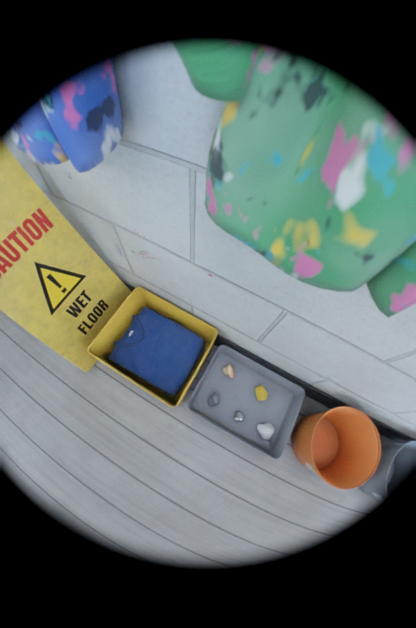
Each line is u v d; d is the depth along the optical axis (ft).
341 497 1.962
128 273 2.223
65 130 0.594
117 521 1.793
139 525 1.796
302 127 0.400
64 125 0.580
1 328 2.499
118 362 2.211
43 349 2.438
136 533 1.759
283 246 0.581
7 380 2.254
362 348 1.258
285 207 0.535
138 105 0.757
